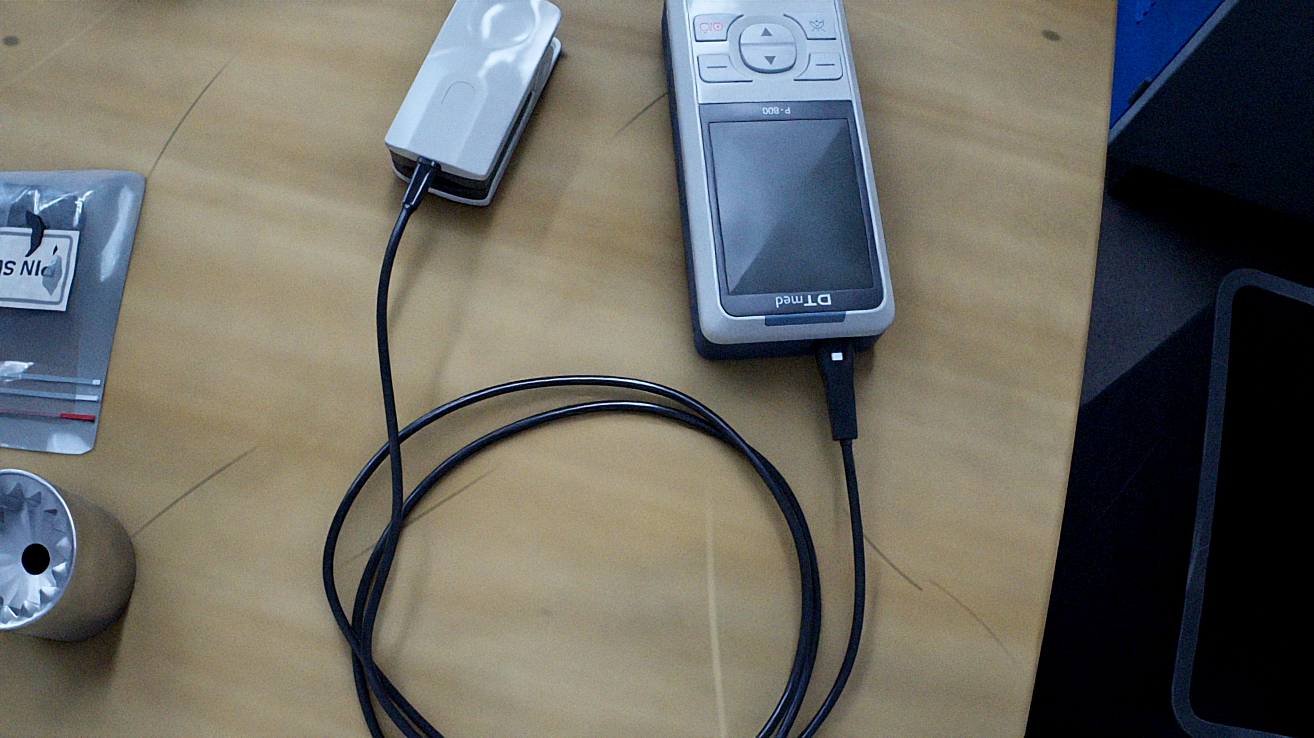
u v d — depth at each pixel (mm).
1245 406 851
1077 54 388
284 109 359
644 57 373
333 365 338
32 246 323
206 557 319
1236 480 1005
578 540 329
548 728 314
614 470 336
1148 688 654
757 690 321
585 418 339
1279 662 1237
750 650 324
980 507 341
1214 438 651
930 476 342
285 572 320
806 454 341
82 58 360
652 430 340
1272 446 911
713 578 329
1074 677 779
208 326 338
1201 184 1299
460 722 313
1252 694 1224
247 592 318
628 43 374
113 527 308
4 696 303
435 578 323
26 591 288
